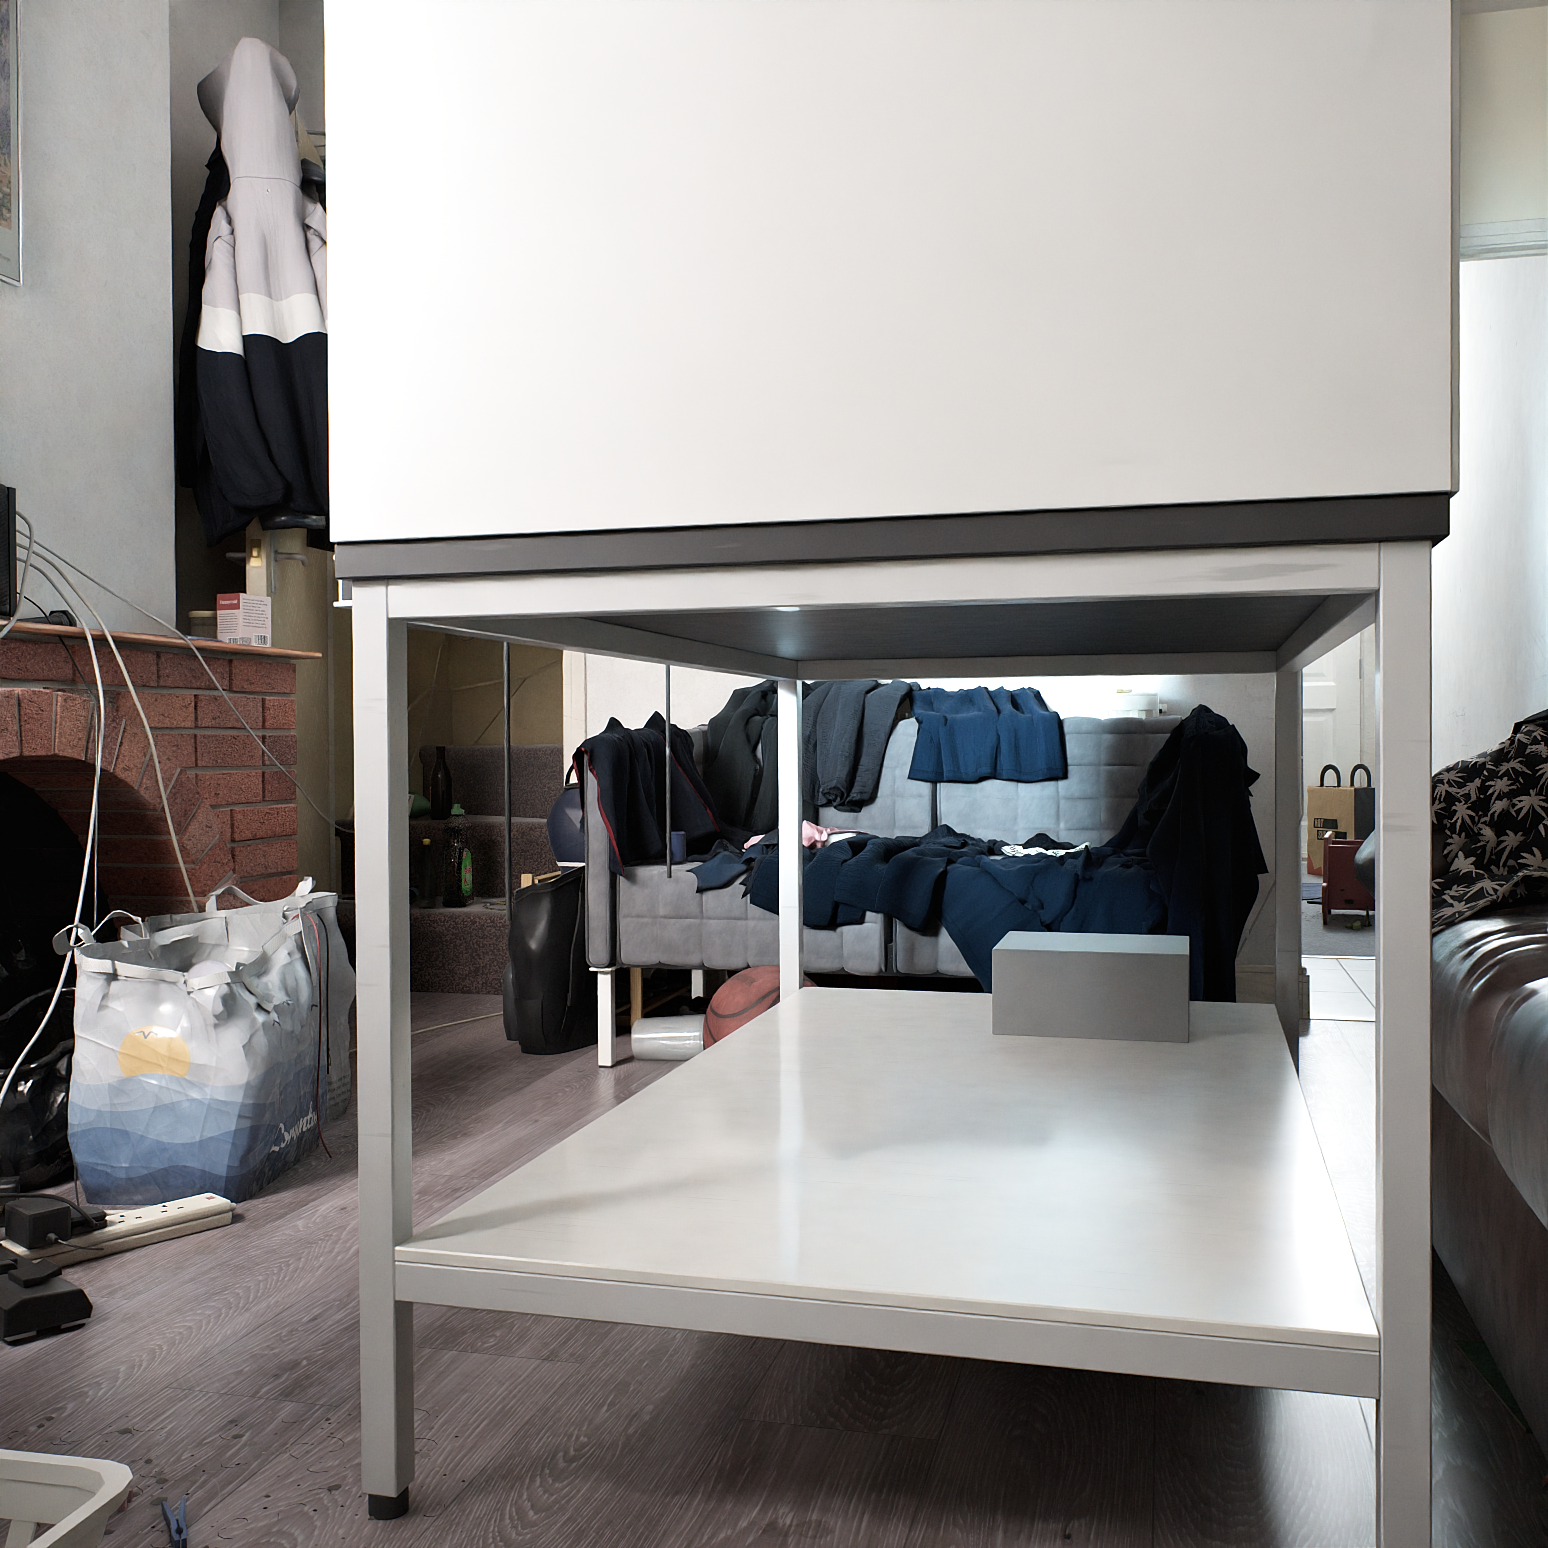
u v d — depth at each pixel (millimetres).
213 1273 1867
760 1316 1180
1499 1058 1151
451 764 4764
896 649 2261
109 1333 1678
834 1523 1260
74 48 2900
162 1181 2139
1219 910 2691
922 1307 1147
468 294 1214
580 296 1189
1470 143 4316
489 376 1210
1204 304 1067
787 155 1144
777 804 3514
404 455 1231
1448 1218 1582
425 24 1220
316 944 2410
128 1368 1583
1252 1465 1356
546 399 1198
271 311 3286
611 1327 1686
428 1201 2155
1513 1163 1090
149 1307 1755
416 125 1224
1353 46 1039
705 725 3698
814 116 1138
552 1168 1494
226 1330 1684
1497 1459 1365
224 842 2837
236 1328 1690
